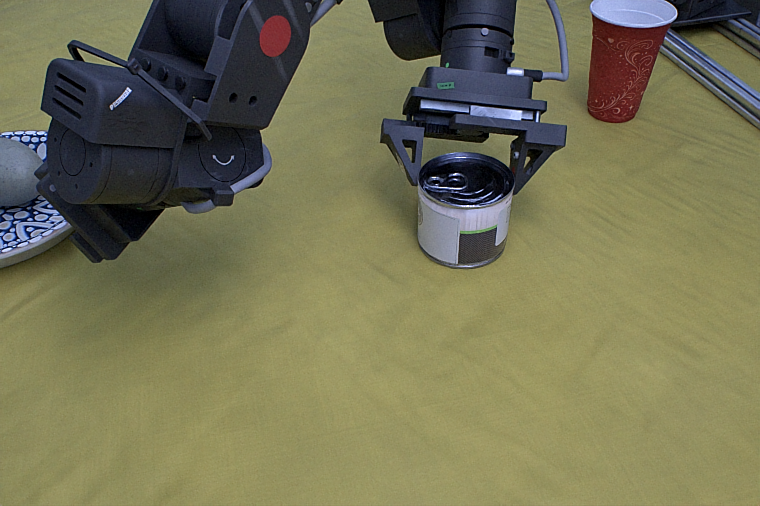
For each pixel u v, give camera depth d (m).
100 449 0.456
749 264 0.576
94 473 0.443
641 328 0.526
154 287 0.569
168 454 0.452
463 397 0.481
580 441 0.454
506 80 0.559
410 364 0.504
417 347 0.516
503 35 0.568
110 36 0.932
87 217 0.487
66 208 0.476
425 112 0.603
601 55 0.705
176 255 0.598
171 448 0.456
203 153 0.437
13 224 0.625
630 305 0.544
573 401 0.477
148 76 0.386
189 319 0.542
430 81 0.556
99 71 0.391
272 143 0.728
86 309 0.552
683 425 0.461
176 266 0.588
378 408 0.476
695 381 0.488
